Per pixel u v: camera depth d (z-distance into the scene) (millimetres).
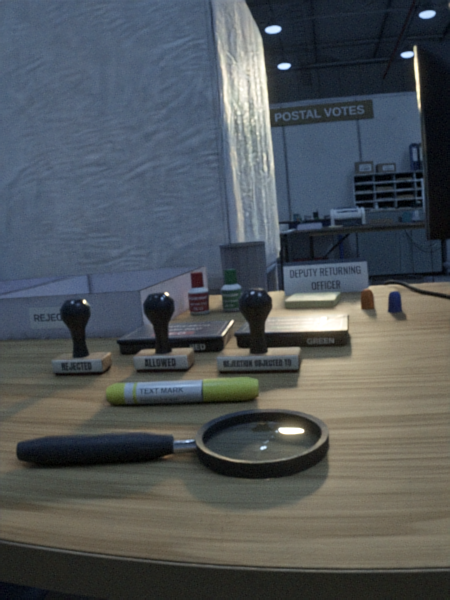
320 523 215
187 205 1153
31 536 218
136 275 1008
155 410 381
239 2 1456
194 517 230
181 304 814
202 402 391
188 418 359
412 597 175
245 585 190
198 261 1165
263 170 1702
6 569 217
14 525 228
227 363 458
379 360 457
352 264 892
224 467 268
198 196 1142
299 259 6873
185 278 842
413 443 282
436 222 773
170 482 266
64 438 293
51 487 267
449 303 695
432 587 173
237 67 1340
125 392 391
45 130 1210
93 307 668
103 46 1142
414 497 225
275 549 199
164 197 1164
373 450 280
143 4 1106
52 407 403
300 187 7009
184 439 323
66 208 1230
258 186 1580
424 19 19283
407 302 734
